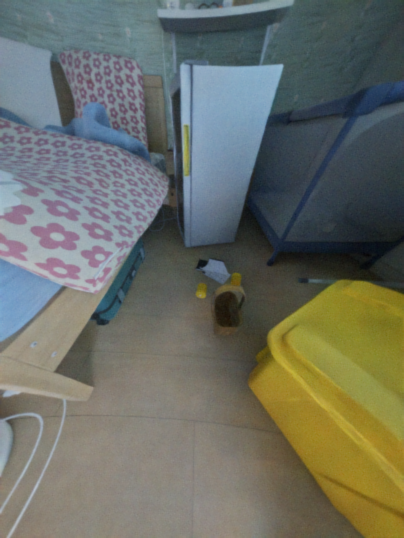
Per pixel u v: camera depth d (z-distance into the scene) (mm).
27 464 480
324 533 421
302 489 451
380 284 697
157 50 1297
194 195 983
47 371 402
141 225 544
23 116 1327
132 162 778
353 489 342
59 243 315
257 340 711
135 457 474
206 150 839
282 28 1232
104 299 669
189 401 554
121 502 433
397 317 351
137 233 501
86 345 693
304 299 889
